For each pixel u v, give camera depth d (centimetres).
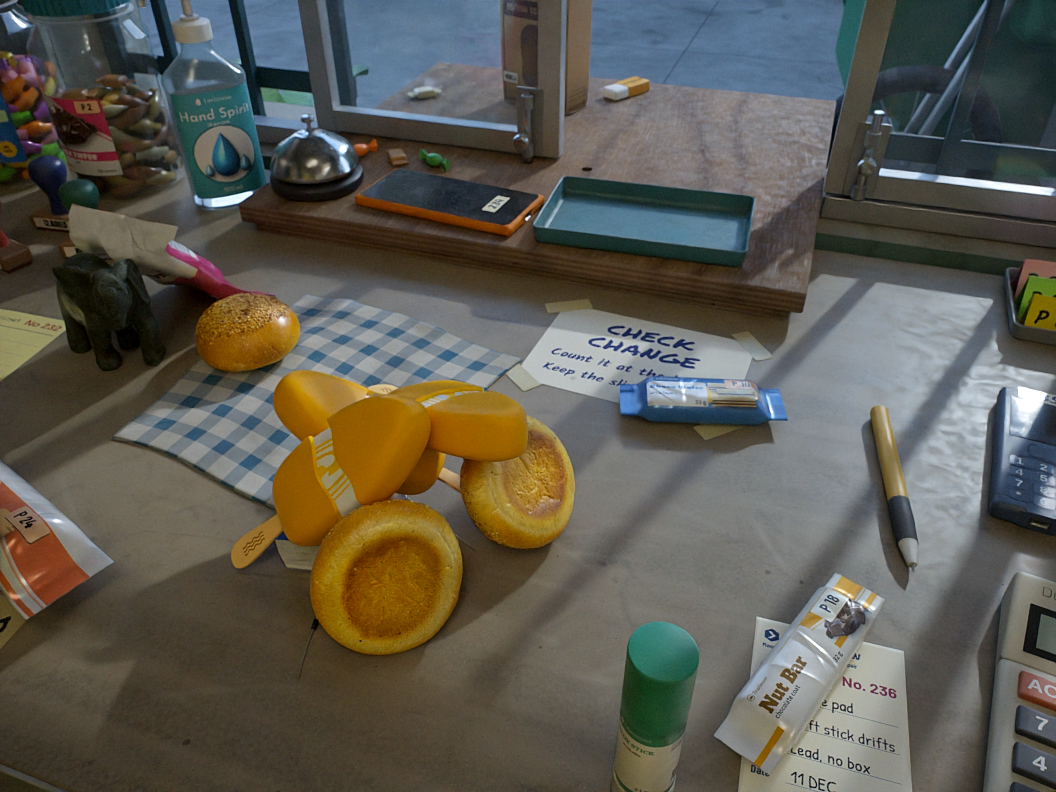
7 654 40.8
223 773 36.0
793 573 44.4
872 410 53.9
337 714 38.1
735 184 76.6
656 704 29.1
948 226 72.1
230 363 57.2
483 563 45.1
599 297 66.8
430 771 36.0
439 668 40.0
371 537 38.1
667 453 52.0
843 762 36.1
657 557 45.3
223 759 36.5
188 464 51.5
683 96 96.0
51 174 73.2
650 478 50.2
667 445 52.6
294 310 65.4
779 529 46.9
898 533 45.5
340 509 40.1
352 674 39.8
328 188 73.9
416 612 39.7
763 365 59.3
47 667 40.2
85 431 54.2
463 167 80.3
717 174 78.4
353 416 40.1
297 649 40.9
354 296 67.3
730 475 50.4
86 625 42.1
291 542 43.5
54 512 43.0
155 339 58.5
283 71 92.0
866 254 72.9
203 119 74.5
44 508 43.0
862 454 51.8
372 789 35.4
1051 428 51.6
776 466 51.0
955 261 70.7
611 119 90.3
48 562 41.9
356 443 39.6
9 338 62.5
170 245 58.9
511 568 44.8
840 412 55.1
